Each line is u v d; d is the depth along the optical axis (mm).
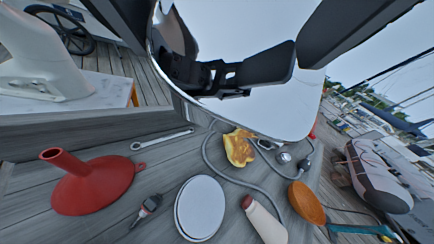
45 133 168
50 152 116
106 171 180
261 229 228
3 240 134
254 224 238
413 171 2078
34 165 184
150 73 1883
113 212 185
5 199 153
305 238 290
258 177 365
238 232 238
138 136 292
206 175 278
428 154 4034
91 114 190
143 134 295
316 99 55
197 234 188
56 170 190
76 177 152
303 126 51
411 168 2117
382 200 1159
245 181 333
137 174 234
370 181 1309
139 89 1496
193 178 250
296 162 522
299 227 304
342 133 4983
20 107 318
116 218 182
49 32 294
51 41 301
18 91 336
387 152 2326
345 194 1819
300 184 368
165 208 215
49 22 1222
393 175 1397
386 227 908
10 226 141
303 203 353
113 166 194
